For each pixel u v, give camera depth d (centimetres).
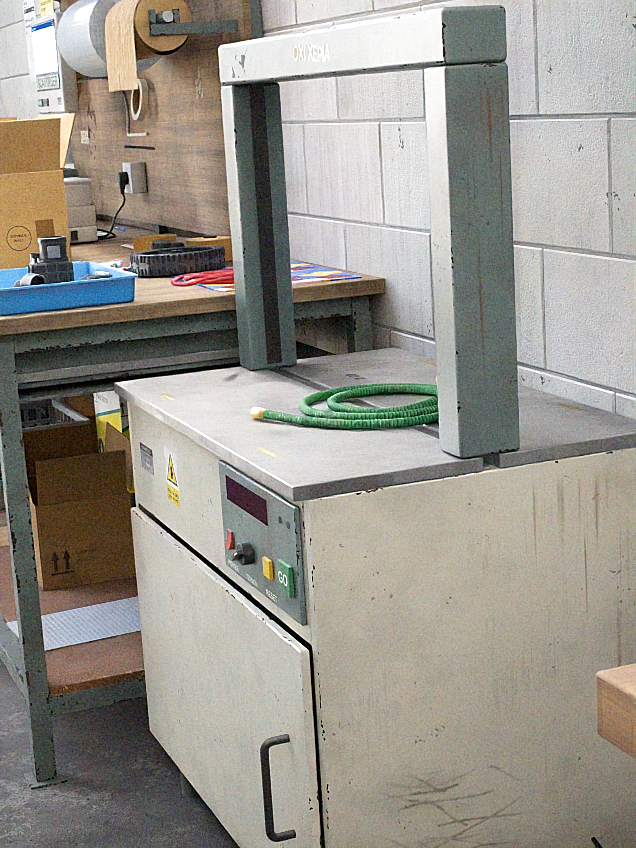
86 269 311.8
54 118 347.2
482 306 195.4
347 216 311.2
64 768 298.0
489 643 204.5
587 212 226.8
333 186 316.0
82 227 410.1
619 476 207.8
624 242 218.7
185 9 338.9
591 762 214.3
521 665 207.1
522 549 204.0
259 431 222.5
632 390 221.7
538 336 245.1
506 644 205.6
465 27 187.8
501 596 204.0
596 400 231.3
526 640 206.7
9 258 353.5
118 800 282.8
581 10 221.0
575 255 231.4
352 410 228.7
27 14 565.9
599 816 216.5
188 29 338.6
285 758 207.9
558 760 212.1
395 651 199.3
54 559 347.4
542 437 208.1
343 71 216.9
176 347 292.9
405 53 197.4
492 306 195.9
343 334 321.8
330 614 194.7
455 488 198.5
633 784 217.8
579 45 222.7
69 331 278.8
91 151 484.3
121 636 315.0
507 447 200.4
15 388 276.5
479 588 202.5
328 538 192.8
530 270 244.7
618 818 217.8
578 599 208.7
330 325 327.9
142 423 262.8
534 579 205.5
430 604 200.1
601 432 209.0
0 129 343.3
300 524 194.4
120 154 451.8
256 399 246.5
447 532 199.1
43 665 287.5
